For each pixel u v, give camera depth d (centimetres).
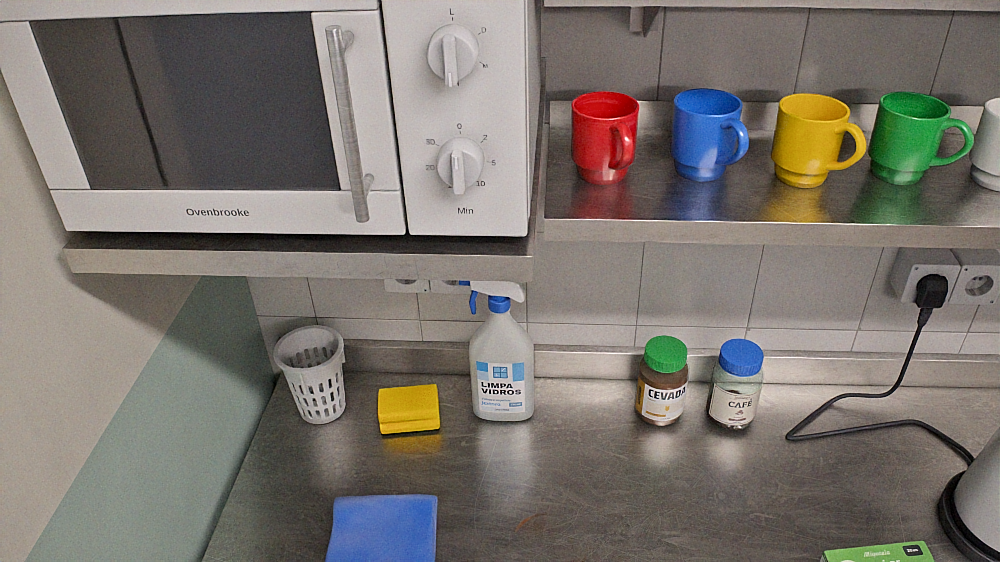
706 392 128.6
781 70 99.5
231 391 122.4
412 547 105.2
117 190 71.9
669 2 72.3
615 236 88.5
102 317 86.8
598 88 103.1
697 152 90.1
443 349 130.8
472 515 110.6
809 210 87.4
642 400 121.1
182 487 106.4
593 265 120.5
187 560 107.8
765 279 119.5
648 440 120.7
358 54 62.0
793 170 89.7
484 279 73.6
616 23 97.7
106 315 87.6
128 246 75.2
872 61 97.7
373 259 73.2
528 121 68.2
